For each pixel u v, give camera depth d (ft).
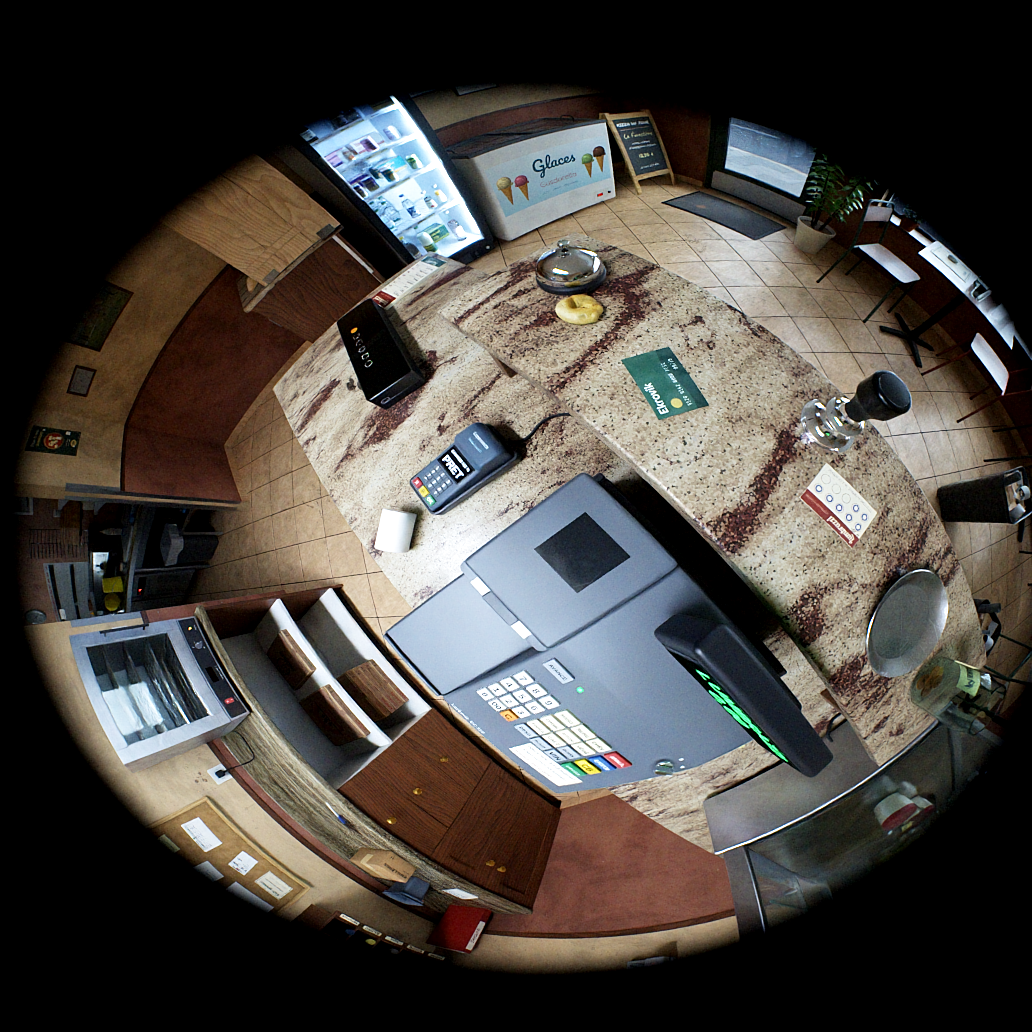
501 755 4.786
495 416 1.695
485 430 1.489
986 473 2.648
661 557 0.845
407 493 1.805
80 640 0.972
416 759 3.511
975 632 0.530
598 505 0.885
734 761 1.332
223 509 5.833
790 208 2.988
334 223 2.249
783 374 0.788
